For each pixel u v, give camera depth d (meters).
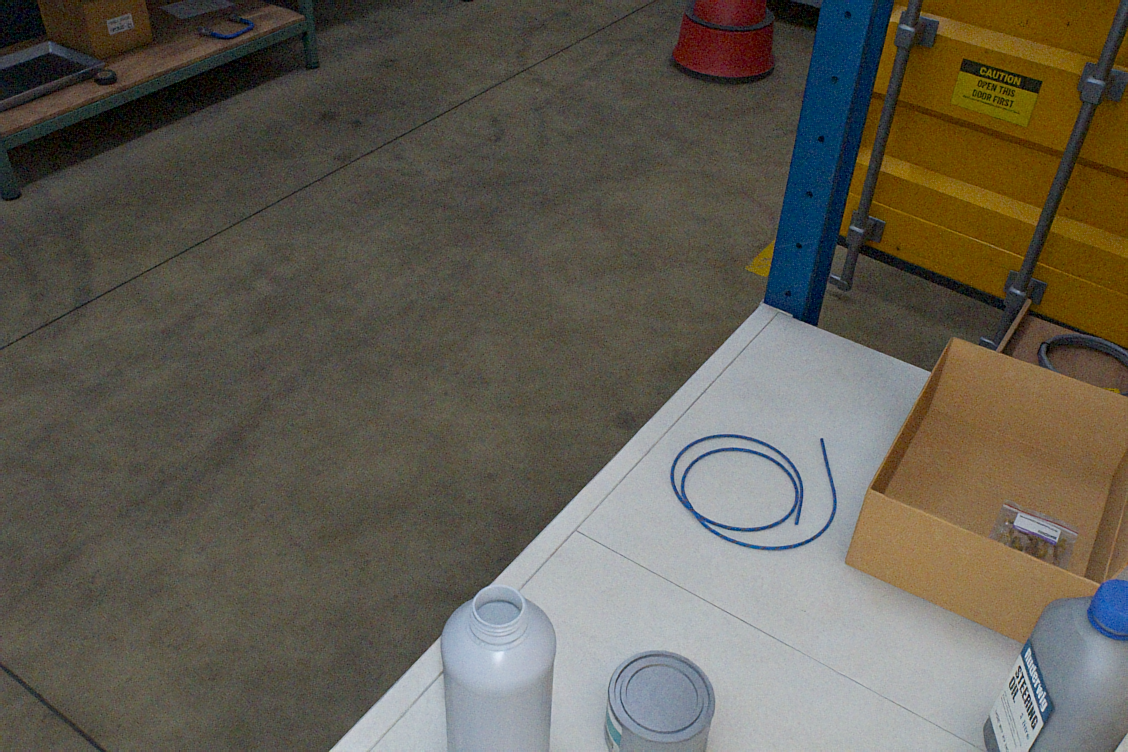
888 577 1.066
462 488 2.449
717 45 4.216
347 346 2.847
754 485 1.174
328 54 4.359
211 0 4.186
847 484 1.181
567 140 3.839
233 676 2.033
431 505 2.403
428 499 2.417
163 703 1.982
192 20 4.018
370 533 2.330
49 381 2.687
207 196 3.432
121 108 3.902
